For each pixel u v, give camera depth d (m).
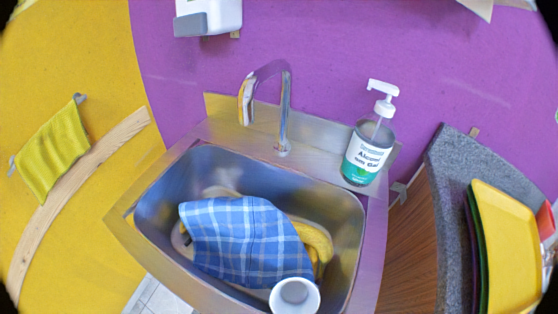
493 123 0.188
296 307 0.224
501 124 0.175
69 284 0.270
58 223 0.287
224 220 0.345
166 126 0.662
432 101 0.251
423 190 0.295
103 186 0.492
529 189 0.143
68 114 0.267
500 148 0.197
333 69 0.306
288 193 0.408
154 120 0.673
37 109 0.180
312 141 0.417
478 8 0.075
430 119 0.272
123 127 0.523
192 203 0.360
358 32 0.243
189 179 0.427
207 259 0.345
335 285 0.258
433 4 0.146
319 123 0.379
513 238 0.099
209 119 0.496
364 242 0.260
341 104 0.344
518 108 0.126
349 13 0.228
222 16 0.242
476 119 0.212
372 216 0.295
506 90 0.135
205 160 0.443
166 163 0.367
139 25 0.382
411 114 0.288
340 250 0.329
